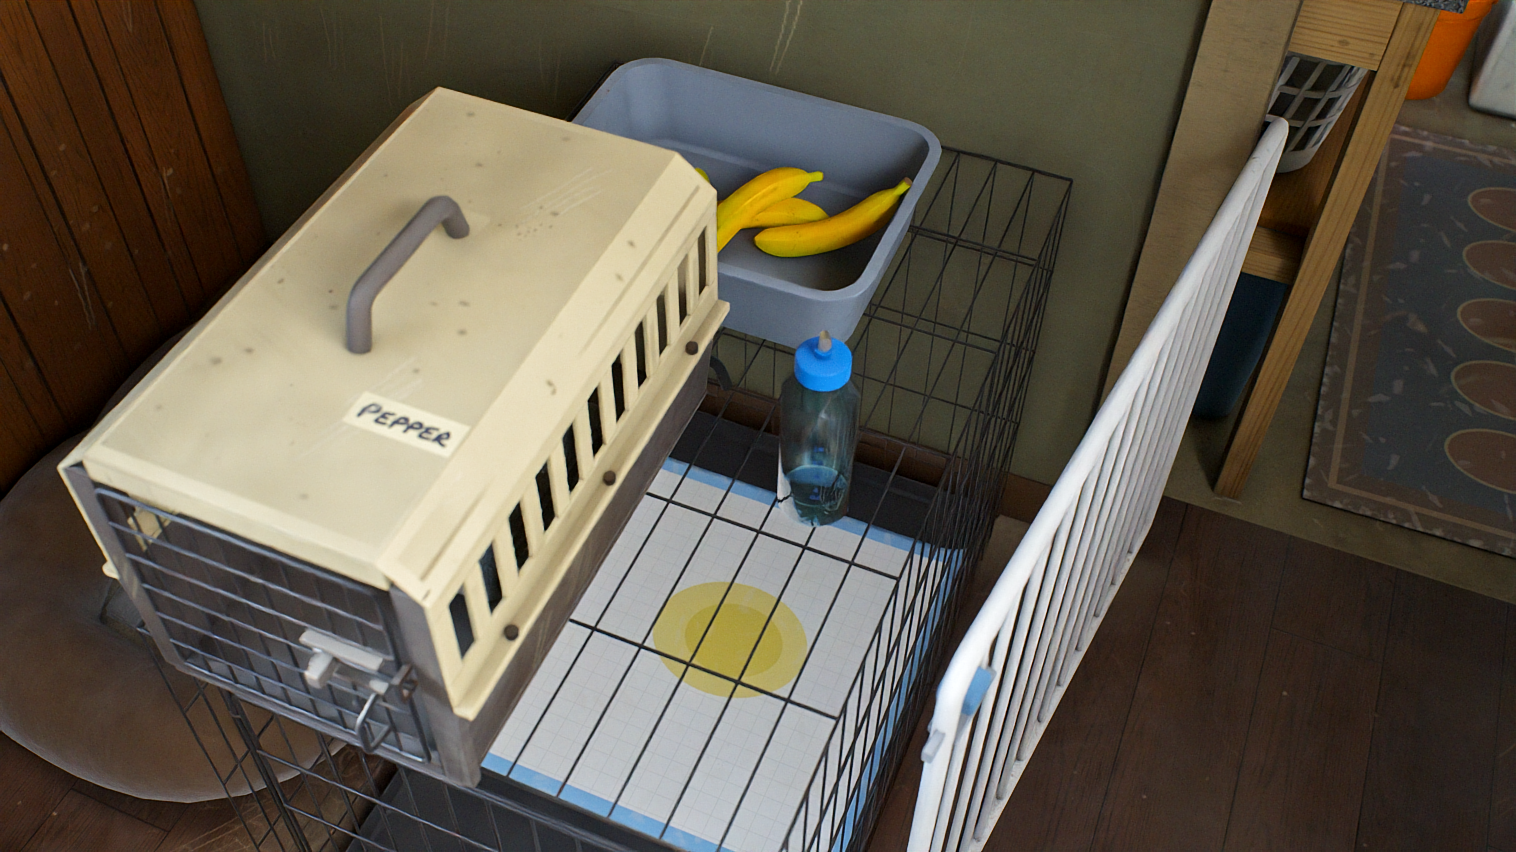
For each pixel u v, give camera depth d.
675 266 1.180
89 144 1.957
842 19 1.654
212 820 1.796
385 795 1.776
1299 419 2.262
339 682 1.184
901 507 2.114
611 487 1.164
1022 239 1.772
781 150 1.625
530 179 1.180
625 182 1.179
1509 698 1.931
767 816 1.785
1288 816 1.814
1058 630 1.588
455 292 1.090
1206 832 1.798
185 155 2.143
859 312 1.457
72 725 1.733
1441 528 2.113
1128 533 1.898
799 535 2.075
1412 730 1.897
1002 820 1.806
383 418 1.004
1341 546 2.097
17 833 1.782
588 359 1.080
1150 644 1.982
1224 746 1.879
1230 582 2.052
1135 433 1.509
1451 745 1.883
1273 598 2.035
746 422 2.214
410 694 1.016
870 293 1.482
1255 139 1.552
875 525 2.091
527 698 1.892
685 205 1.192
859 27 1.653
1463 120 2.783
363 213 1.150
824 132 1.588
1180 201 1.627
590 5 1.785
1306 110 2.052
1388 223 2.568
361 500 0.956
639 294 1.131
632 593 2.005
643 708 1.884
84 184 1.971
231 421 1.002
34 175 1.884
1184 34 1.501
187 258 2.217
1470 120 2.783
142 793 1.738
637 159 1.199
